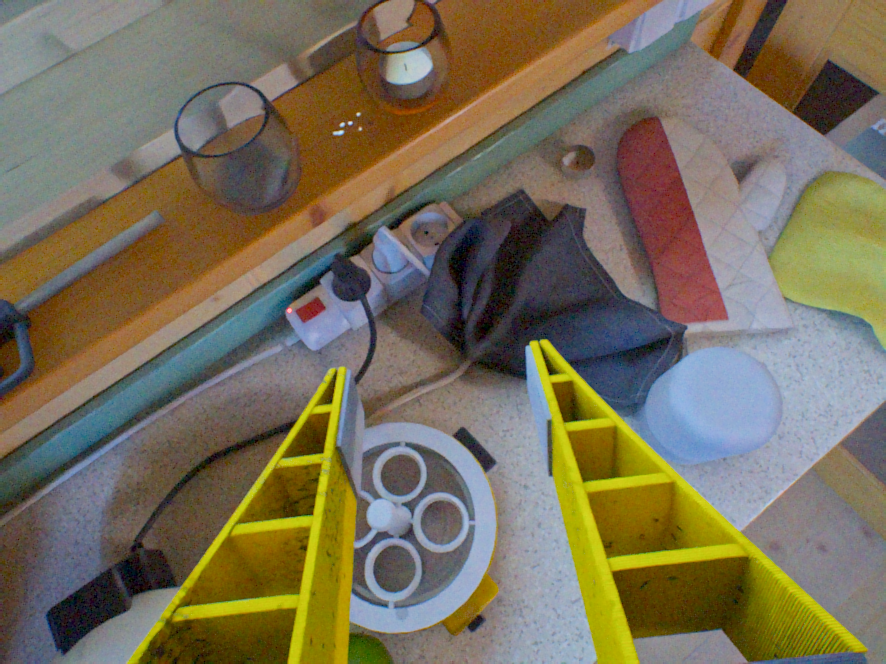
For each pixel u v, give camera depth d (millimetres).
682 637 1211
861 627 1190
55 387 351
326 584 96
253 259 376
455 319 560
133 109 394
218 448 561
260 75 396
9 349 350
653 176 617
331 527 104
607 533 104
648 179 616
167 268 363
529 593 487
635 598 90
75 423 532
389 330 596
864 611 1201
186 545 528
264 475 109
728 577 87
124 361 533
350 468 120
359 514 482
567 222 609
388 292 586
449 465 490
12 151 388
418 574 439
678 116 672
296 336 582
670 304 564
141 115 391
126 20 424
